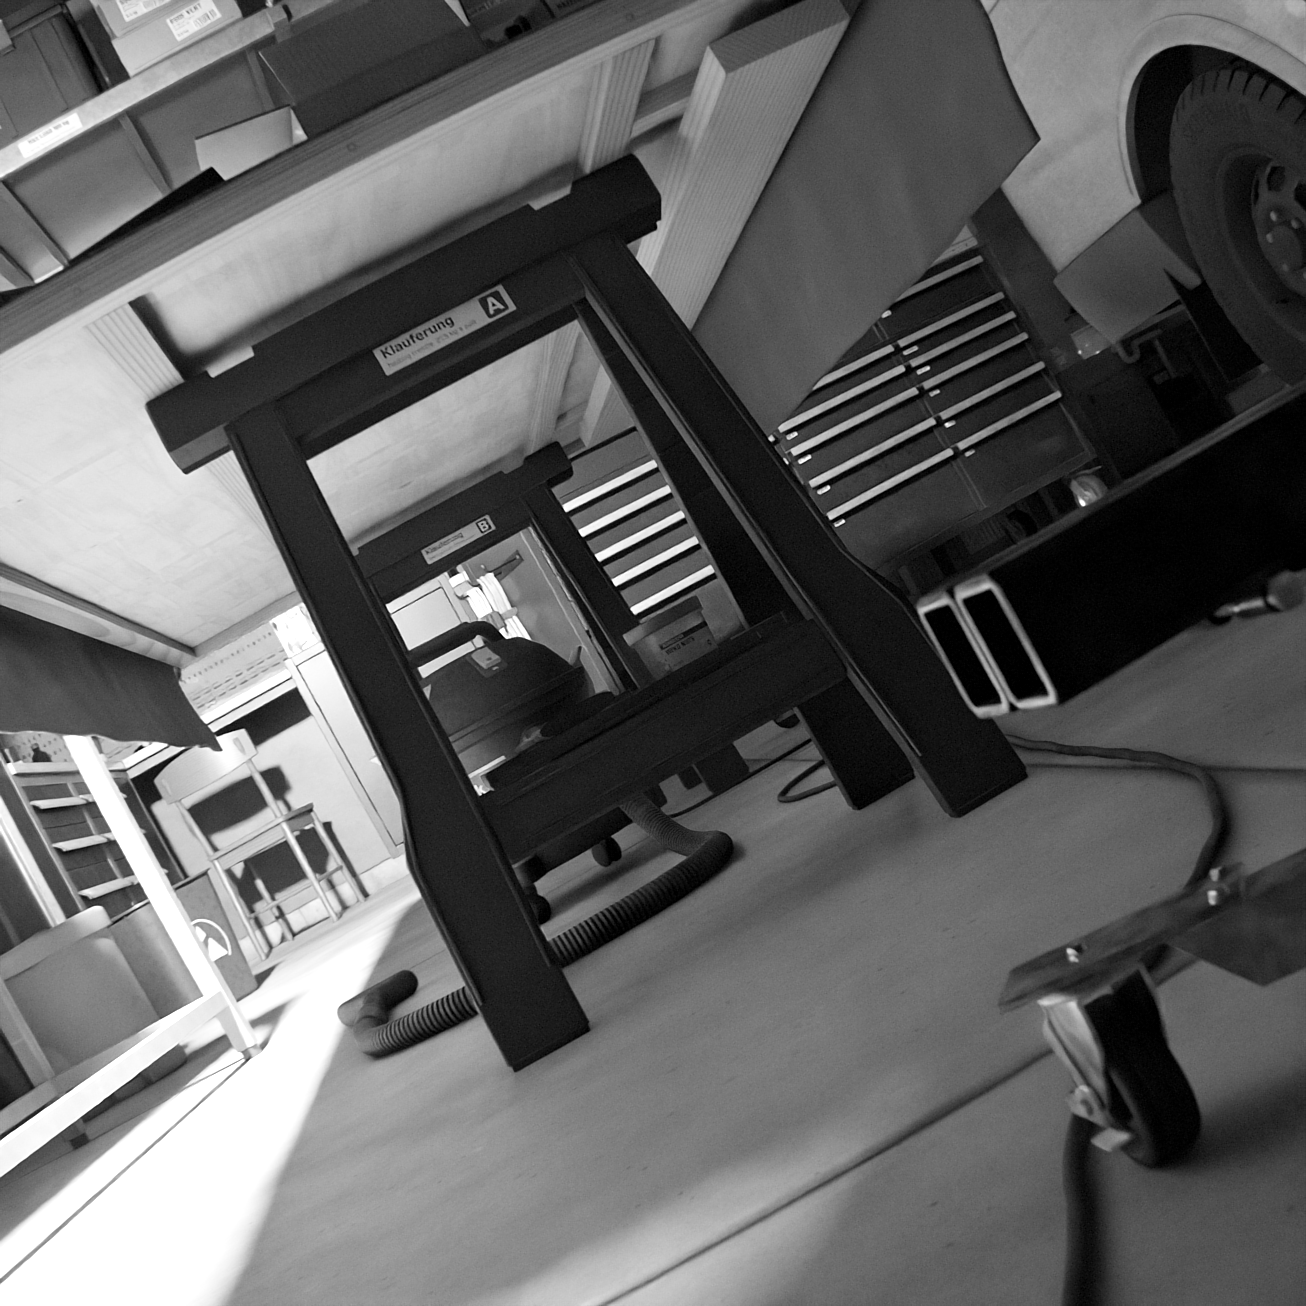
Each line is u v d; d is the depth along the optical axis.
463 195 1.777
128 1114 3.225
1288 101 3.022
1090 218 3.986
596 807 1.669
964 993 1.056
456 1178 1.289
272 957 6.567
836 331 2.447
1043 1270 0.618
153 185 5.884
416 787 1.674
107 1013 3.625
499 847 1.658
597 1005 1.728
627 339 1.800
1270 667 1.515
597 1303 0.846
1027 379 5.542
